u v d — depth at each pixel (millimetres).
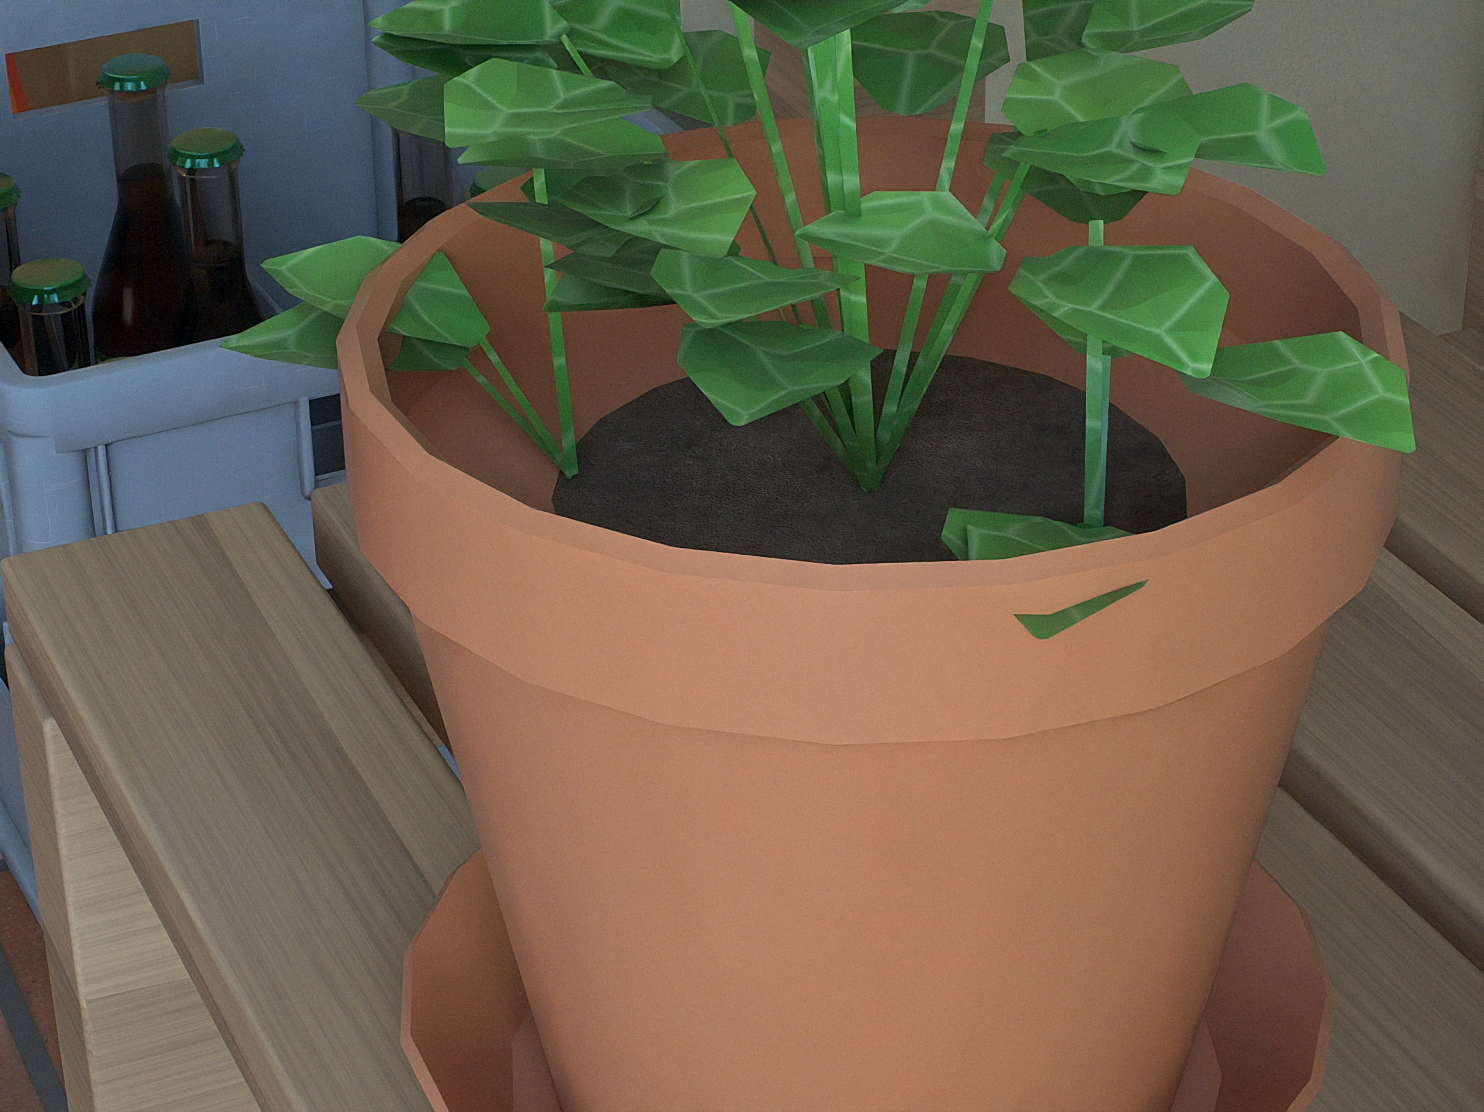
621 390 535
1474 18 902
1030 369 541
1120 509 500
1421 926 599
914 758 445
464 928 569
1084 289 433
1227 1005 565
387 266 508
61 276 1269
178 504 1176
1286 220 521
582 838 474
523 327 544
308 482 1188
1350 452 455
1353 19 956
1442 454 754
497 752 480
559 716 459
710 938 473
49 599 704
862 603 427
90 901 725
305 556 1209
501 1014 566
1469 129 915
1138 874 475
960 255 458
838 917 464
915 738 437
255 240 1577
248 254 1578
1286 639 455
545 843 484
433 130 493
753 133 554
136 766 648
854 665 431
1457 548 717
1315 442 508
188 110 1532
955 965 472
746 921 469
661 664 437
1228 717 465
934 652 431
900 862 458
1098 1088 505
